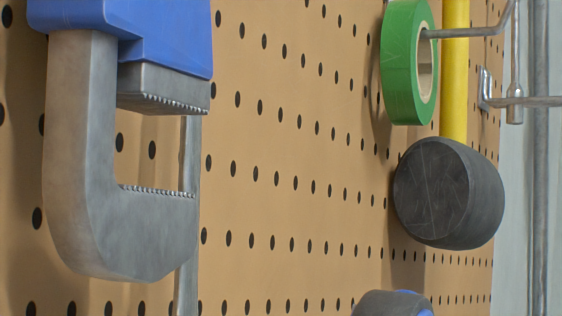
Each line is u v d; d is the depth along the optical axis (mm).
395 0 709
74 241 351
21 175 379
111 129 356
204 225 504
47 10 347
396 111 695
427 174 729
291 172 593
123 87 367
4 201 370
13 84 373
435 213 725
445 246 738
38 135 387
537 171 1297
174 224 394
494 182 771
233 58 525
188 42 389
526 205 1304
